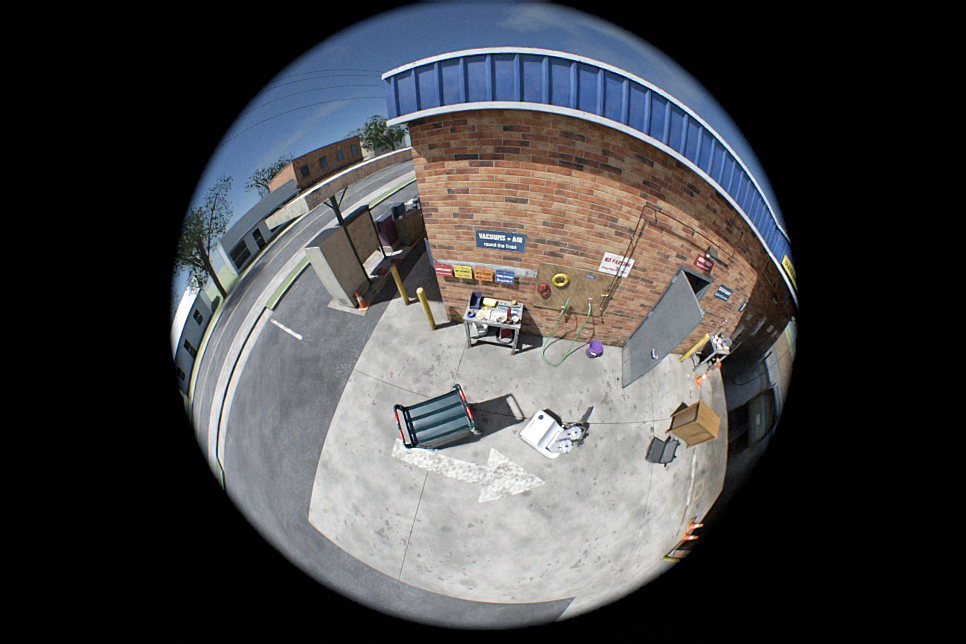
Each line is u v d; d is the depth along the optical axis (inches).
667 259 67.42
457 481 80.73
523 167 60.65
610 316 107.99
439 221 87.05
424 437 68.24
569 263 89.03
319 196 72.92
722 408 68.27
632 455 77.56
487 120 48.13
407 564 37.14
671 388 99.72
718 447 46.52
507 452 91.33
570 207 68.22
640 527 38.23
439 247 99.23
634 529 39.23
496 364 126.49
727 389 76.80
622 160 45.57
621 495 61.69
